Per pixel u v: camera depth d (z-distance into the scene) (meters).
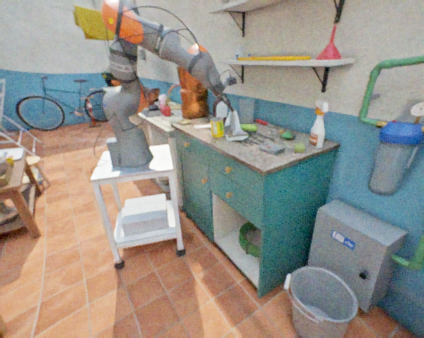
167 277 1.547
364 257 1.135
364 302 1.213
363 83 1.095
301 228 1.378
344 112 1.198
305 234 1.433
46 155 3.575
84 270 1.626
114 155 1.439
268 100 1.604
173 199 1.486
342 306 1.197
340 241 1.219
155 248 1.781
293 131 1.461
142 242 1.568
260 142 1.304
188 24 2.178
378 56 1.031
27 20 4.421
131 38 1.073
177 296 1.424
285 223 1.259
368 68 1.066
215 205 1.580
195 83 1.884
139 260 1.683
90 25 3.532
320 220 1.291
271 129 1.515
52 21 4.539
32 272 1.654
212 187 1.470
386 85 1.030
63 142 4.106
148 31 1.068
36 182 2.499
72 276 1.590
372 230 1.125
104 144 3.948
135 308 1.368
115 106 1.285
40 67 4.624
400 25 0.974
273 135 1.405
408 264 1.102
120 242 1.541
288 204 1.210
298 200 1.250
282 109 1.524
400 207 1.112
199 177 1.613
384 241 1.063
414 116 0.984
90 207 2.300
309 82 1.315
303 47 1.290
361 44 1.069
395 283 1.245
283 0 1.310
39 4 4.438
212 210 1.595
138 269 1.613
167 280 1.527
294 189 1.192
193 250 1.749
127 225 1.558
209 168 1.434
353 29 1.082
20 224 1.891
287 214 1.239
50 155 3.571
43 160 3.403
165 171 1.392
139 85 1.320
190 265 1.627
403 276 1.205
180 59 1.107
